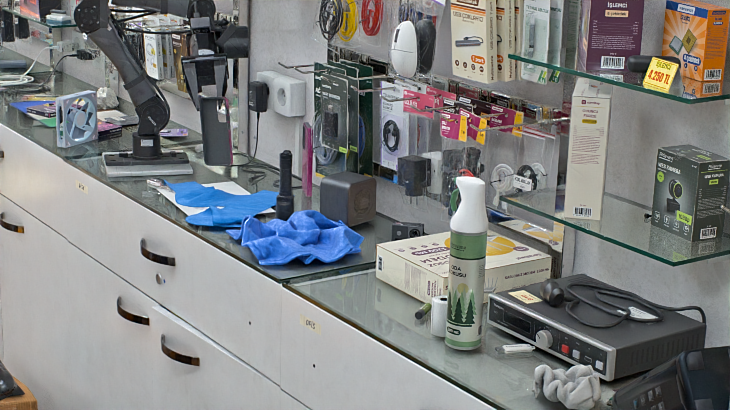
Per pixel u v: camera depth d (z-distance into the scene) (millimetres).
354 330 2265
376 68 2839
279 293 2464
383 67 2818
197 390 2775
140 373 3035
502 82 2544
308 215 2688
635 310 2193
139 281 2972
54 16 3902
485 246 2126
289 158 2760
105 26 3042
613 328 2115
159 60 3388
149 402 3015
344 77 2731
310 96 3111
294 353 2442
